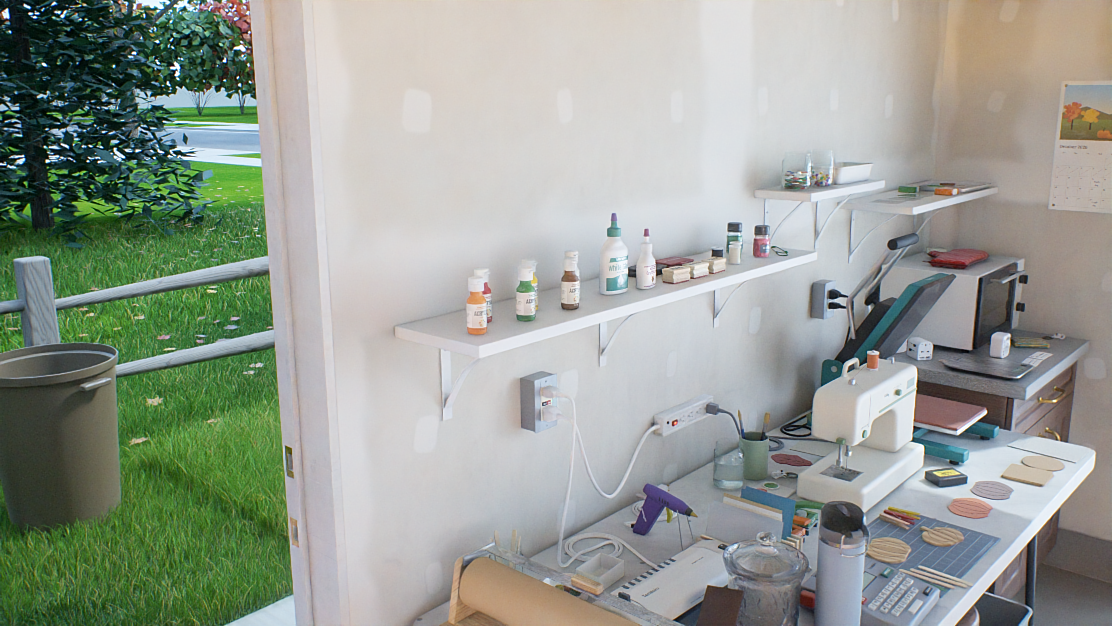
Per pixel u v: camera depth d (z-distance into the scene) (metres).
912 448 2.487
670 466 2.505
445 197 1.790
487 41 1.812
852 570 1.690
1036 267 3.401
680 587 1.806
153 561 3.489
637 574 2.004
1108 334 3.285
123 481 4.300
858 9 2.929
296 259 1.642
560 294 1.986
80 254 10.087
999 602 2.750
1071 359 3.135
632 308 1.904
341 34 1.570
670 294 1.996
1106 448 3.351
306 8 1.515
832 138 2.923
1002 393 2.834
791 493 2.379
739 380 2.711
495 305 1.891
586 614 1.593
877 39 3.056
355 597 1.765
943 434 2.787
